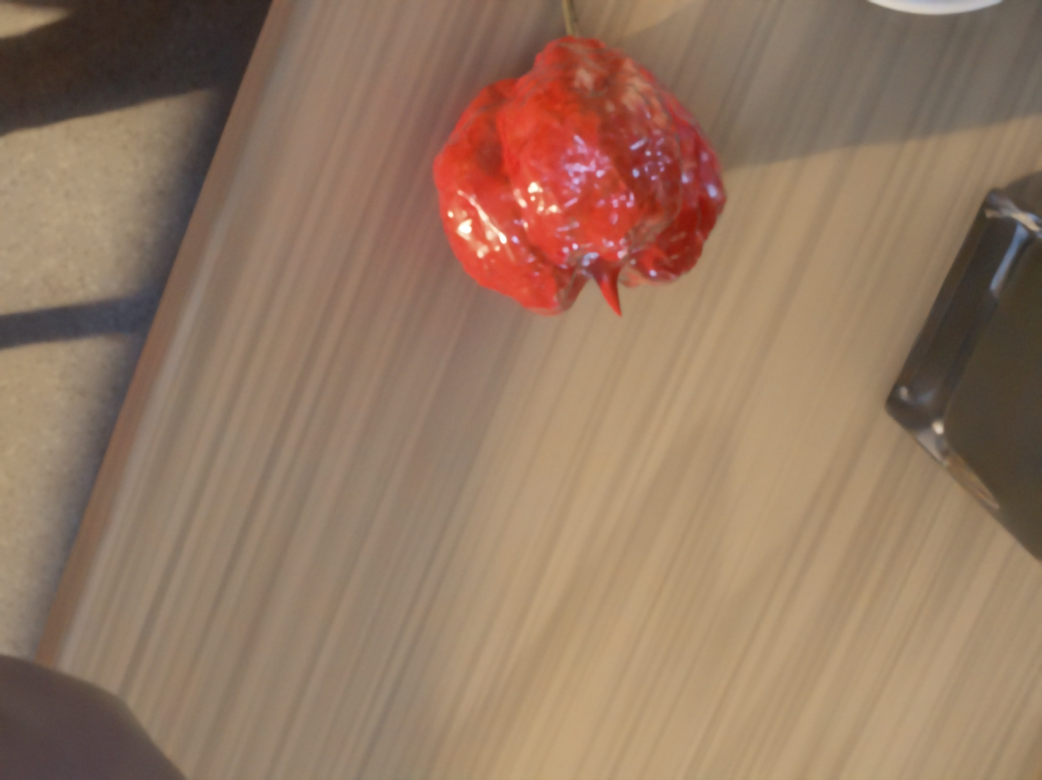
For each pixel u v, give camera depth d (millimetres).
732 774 423
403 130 364
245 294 367
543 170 331
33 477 1142
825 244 389
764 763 424
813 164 383
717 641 412
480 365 381
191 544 380
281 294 368
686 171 349
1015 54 386
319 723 398
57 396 1130
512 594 398
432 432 383
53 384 1127
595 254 345
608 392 389
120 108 1087
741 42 373
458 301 376
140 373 386
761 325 392
